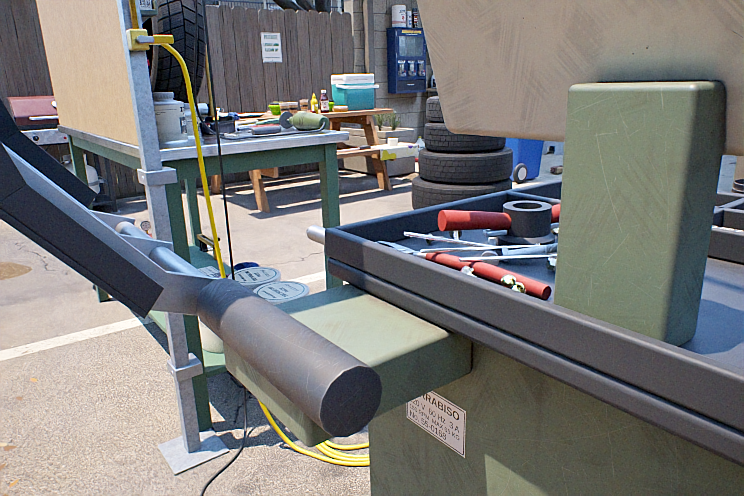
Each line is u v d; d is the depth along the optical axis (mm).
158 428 1743
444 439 638
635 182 407
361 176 6163
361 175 6228
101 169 5186
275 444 1648
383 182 5369
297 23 6061
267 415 1590
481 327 497
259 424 1747
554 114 506
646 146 395
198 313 603
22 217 495
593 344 405
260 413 1805
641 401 383
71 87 2150
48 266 3374
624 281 430
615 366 394
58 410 1858
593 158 430
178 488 1480
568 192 454
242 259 3390
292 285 2008
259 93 5970
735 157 6649
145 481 1511
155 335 2394
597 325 402
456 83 582
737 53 369
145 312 581
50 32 2281
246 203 4966
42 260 3497
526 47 493
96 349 2283
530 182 5514
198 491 1467
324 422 412
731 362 414
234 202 5024
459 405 605
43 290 2973
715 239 635
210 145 1503
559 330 427
